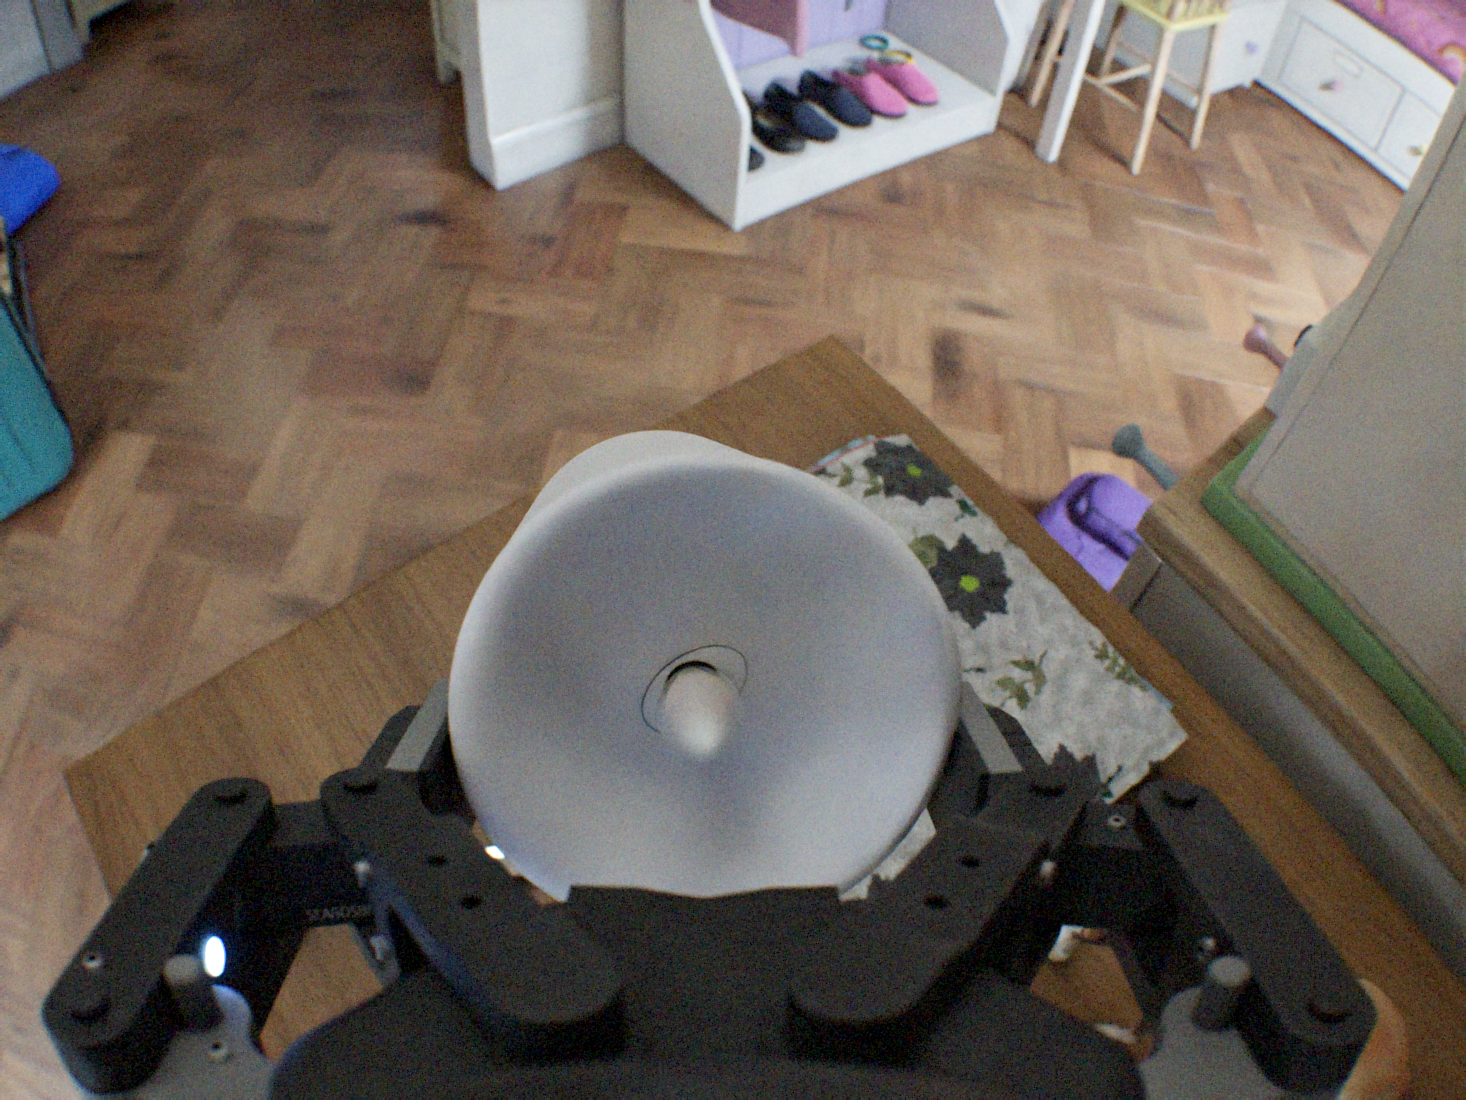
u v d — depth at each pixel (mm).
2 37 2040
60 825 1078
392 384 1560
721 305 1705
